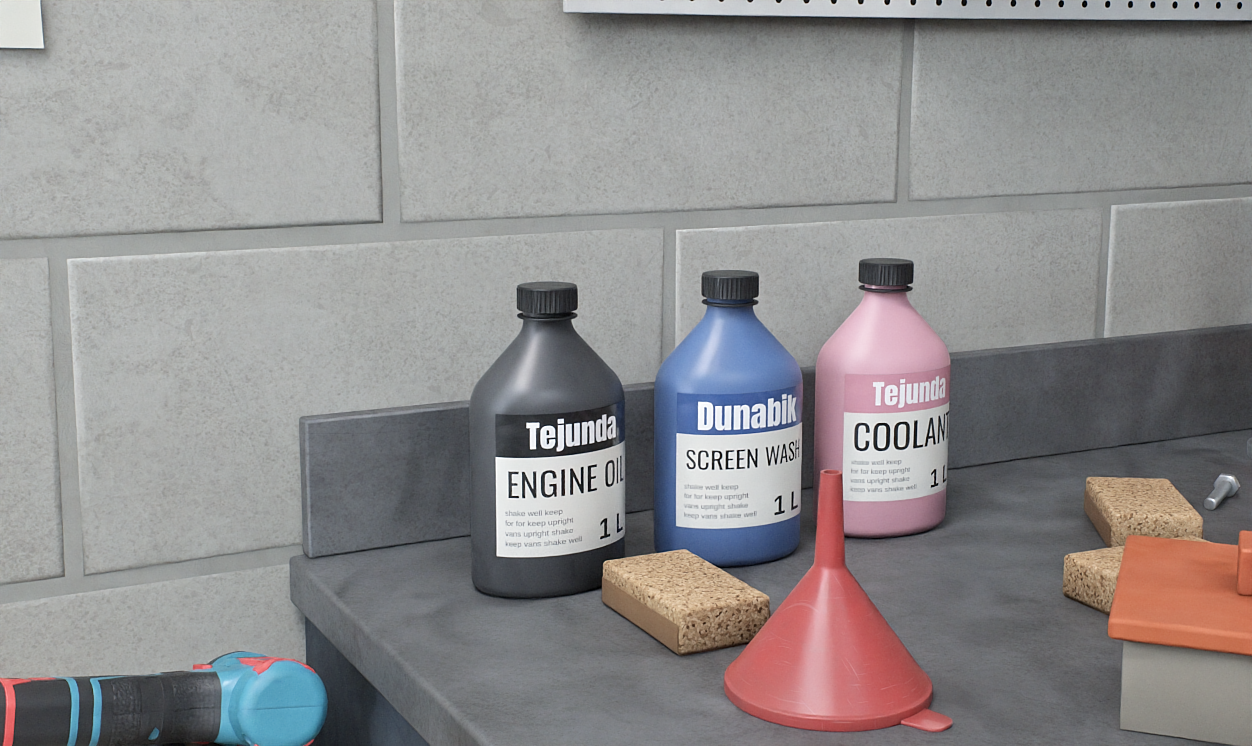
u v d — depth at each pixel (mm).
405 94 1154
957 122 1382
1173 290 1527
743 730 859
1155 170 1494
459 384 1208
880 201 1359
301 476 1154
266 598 1166
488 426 1047
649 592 994
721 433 1111
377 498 1170
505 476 1048
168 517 1124
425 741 957
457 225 1189
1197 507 1297
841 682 865
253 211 1117
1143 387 1501
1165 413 1519
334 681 1118
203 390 1121
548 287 1059
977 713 883
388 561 1148
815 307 1346
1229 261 1554
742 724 866
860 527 1198
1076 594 1063
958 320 1417
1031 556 1164
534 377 1047
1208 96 1509
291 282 1138
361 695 1064
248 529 1151
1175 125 1496
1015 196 1426
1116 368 1482
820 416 1202
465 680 927
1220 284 1553
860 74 1330
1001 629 1014
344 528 1162
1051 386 1450
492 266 1205
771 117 1297
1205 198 1530
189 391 1117
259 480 1149
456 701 897
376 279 1166
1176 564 941
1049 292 1460
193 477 1127
